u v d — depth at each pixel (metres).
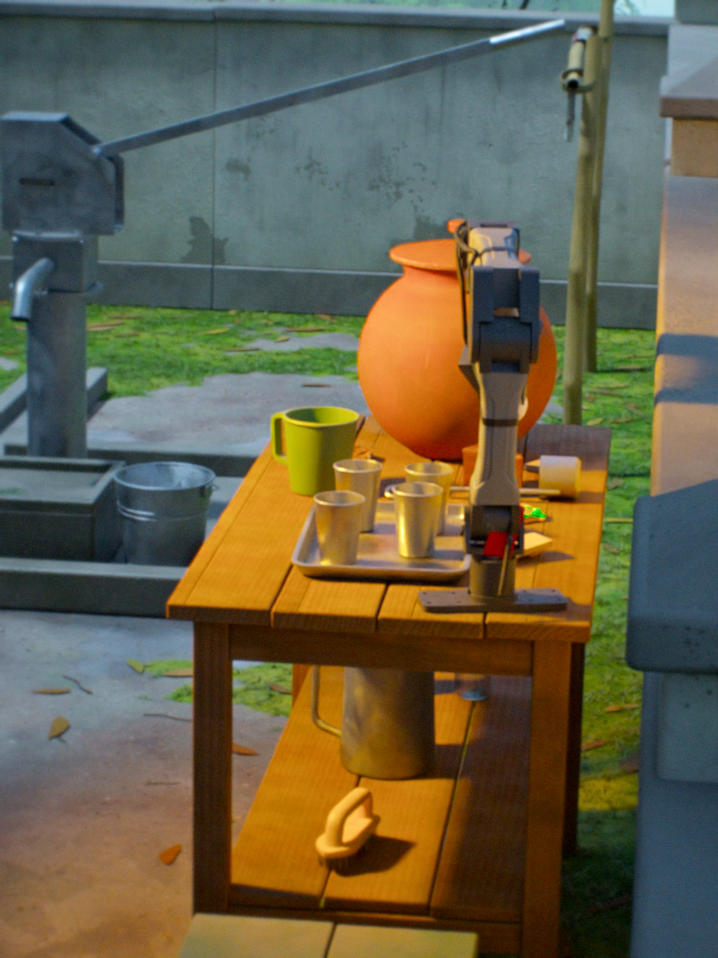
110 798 4.889
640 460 7.464
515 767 4.211
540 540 3.805
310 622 3.528
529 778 3.612
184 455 7.001
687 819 2.006
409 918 3.692
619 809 4.914
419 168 9.169
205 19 9.075
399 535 3.773
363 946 3.270
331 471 4.072
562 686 3.575
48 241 6.337
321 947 3.266
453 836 3.927
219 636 3.596
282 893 3.708
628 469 7.362
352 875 3.777
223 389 8.164
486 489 3.523
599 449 4.437
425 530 3.759
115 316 9.173
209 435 7.592
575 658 4.615
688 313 4.017
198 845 3.676
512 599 3.560
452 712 4.451
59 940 4.288
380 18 9.026
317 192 9.219
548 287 9.225
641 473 7.324
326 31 9.075
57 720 5.265
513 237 3.597
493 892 3.734
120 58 9.156
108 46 9.149
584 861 4.673
